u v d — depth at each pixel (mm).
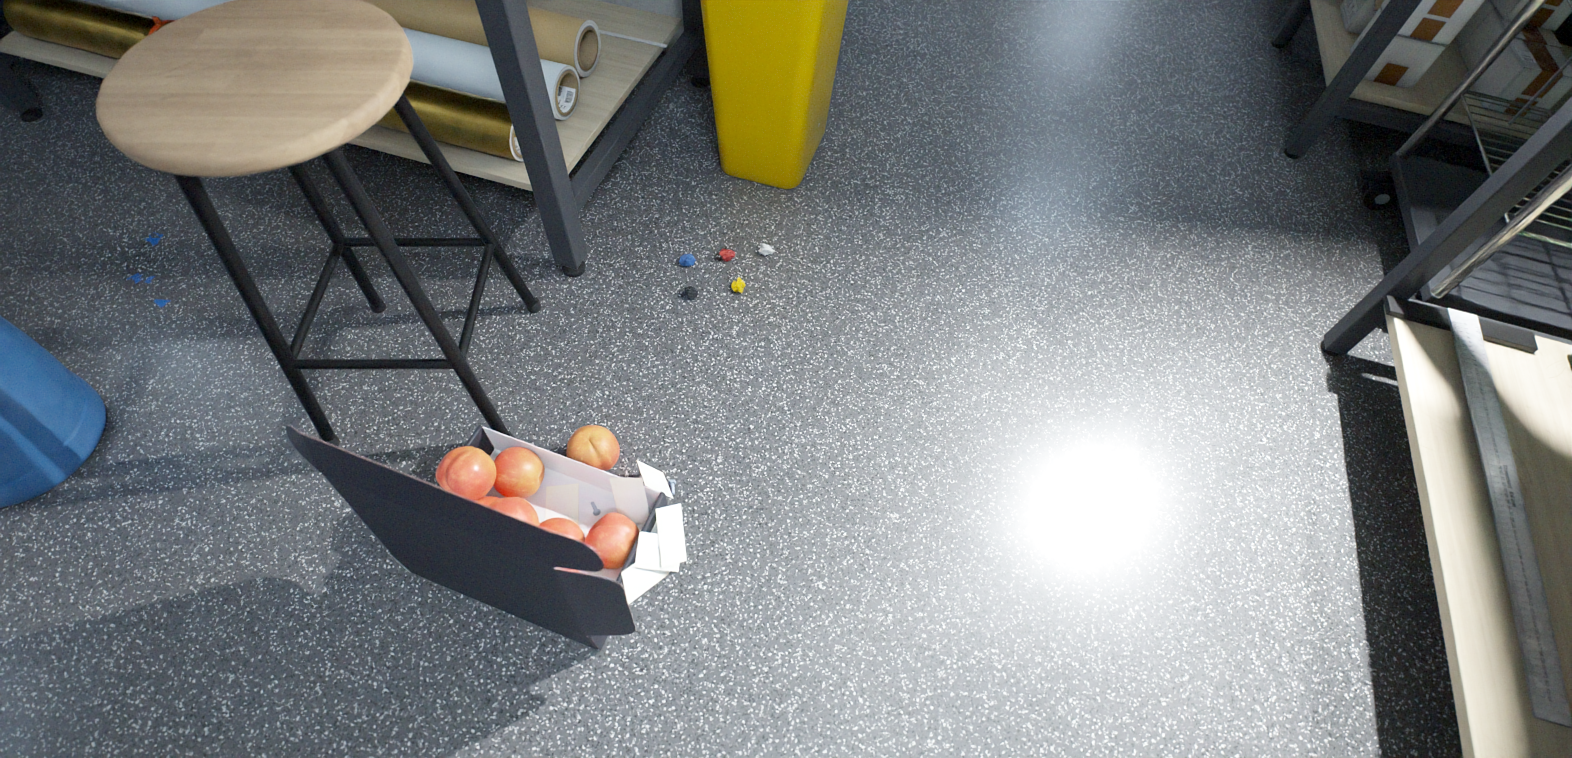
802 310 1446
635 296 1448
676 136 1728
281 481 1194
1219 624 1126
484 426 1270
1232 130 1842
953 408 1332
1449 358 1217
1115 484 1258
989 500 1231
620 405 1306
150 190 1559
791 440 1281
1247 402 1367
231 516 1156
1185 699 1061
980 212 1626
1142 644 1105
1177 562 1182
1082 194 1676
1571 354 1218
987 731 1027
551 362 1351
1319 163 1783
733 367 1362
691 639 1083
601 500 1200
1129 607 1137
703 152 1700
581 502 1197
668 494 1158
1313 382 1400
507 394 1308
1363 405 1374
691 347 1384
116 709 990
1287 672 1088
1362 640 1120
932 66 1936
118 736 971
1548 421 1152
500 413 1286
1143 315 1478
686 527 1182
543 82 1139
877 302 1466
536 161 1226
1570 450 1122
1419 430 1131
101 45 1465
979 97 1868
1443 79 1702
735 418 1301
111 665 1021
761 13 1292
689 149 1704
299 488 1188
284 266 1454
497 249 1245
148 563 1107
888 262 1528
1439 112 1514
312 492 1186
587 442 1178
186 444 1223
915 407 1330
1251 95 1933
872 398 1337
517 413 1287
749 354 1381
